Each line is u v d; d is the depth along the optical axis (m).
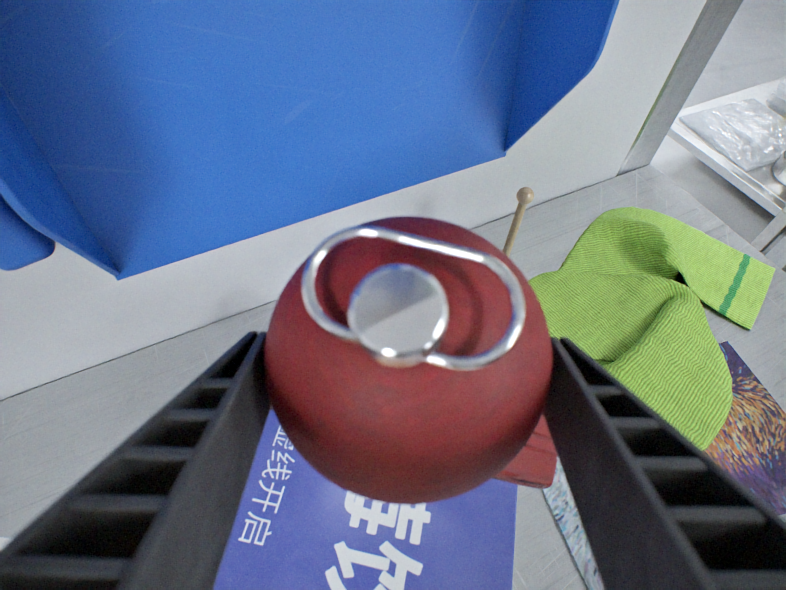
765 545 0.061
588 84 0.377
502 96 0.257
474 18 0.221
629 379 0.348
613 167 0.493
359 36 0.203
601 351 0.369
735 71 2.222
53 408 0.337
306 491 0.238
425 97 0.236
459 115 0.252
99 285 0.307
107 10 0.160
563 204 0.477
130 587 0.050
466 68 0.236
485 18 0.224
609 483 0.073
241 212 0.232
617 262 0.428
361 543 0.224
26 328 0.306
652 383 0.348
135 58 0.172
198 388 0.085
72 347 0.337
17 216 0.176
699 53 0.411
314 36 0.195
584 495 0.083
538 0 0.220
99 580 0.052
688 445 0.072
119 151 0.189
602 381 0.090
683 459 0.069
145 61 0.174
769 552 0.060
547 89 0.235
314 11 0.189
